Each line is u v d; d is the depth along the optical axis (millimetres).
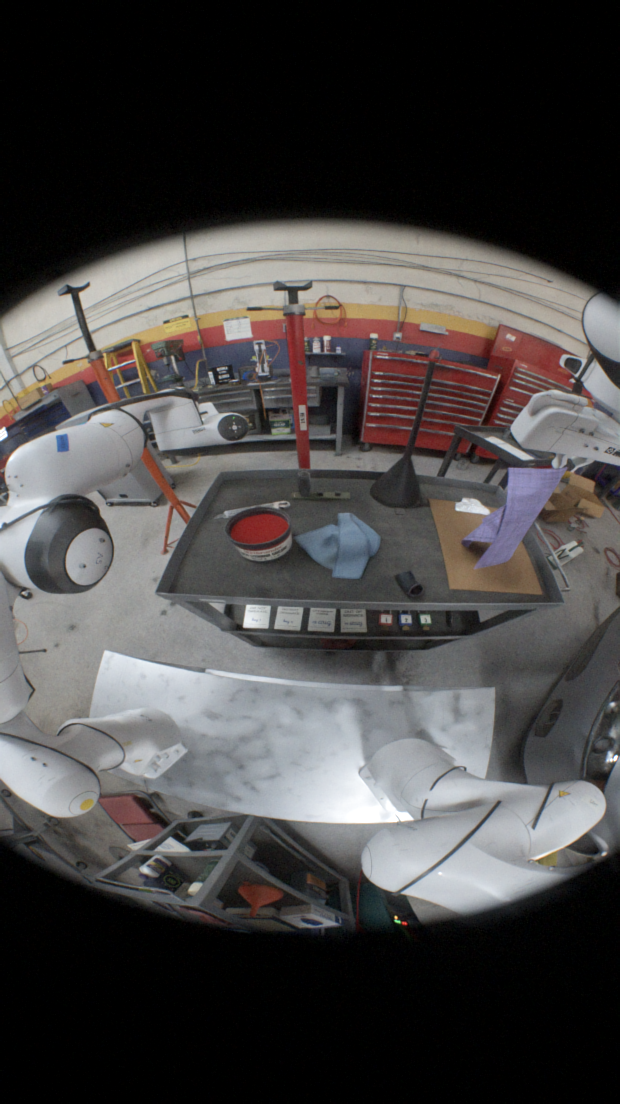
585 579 1370
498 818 81
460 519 547
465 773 207
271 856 413
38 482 138
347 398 2023
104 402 1735
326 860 448
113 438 197
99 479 209
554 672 1021
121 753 237
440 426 1791
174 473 2142
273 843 478
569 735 445
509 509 287
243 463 2160
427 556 488
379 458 2177
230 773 351
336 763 370
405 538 515
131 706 424
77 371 1148
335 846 525
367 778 341
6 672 110
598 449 143
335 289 690
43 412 1255
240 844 328
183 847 402
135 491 1655
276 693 460
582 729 418
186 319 914
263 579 463
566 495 1874
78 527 160
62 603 1326
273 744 396
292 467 2080
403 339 1225
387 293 685
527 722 878
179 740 382
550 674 1018
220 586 455
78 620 1257
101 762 185
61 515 149
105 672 467
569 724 485
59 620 1249
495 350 1055
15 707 107
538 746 544
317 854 483
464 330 956
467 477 2034
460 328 945
